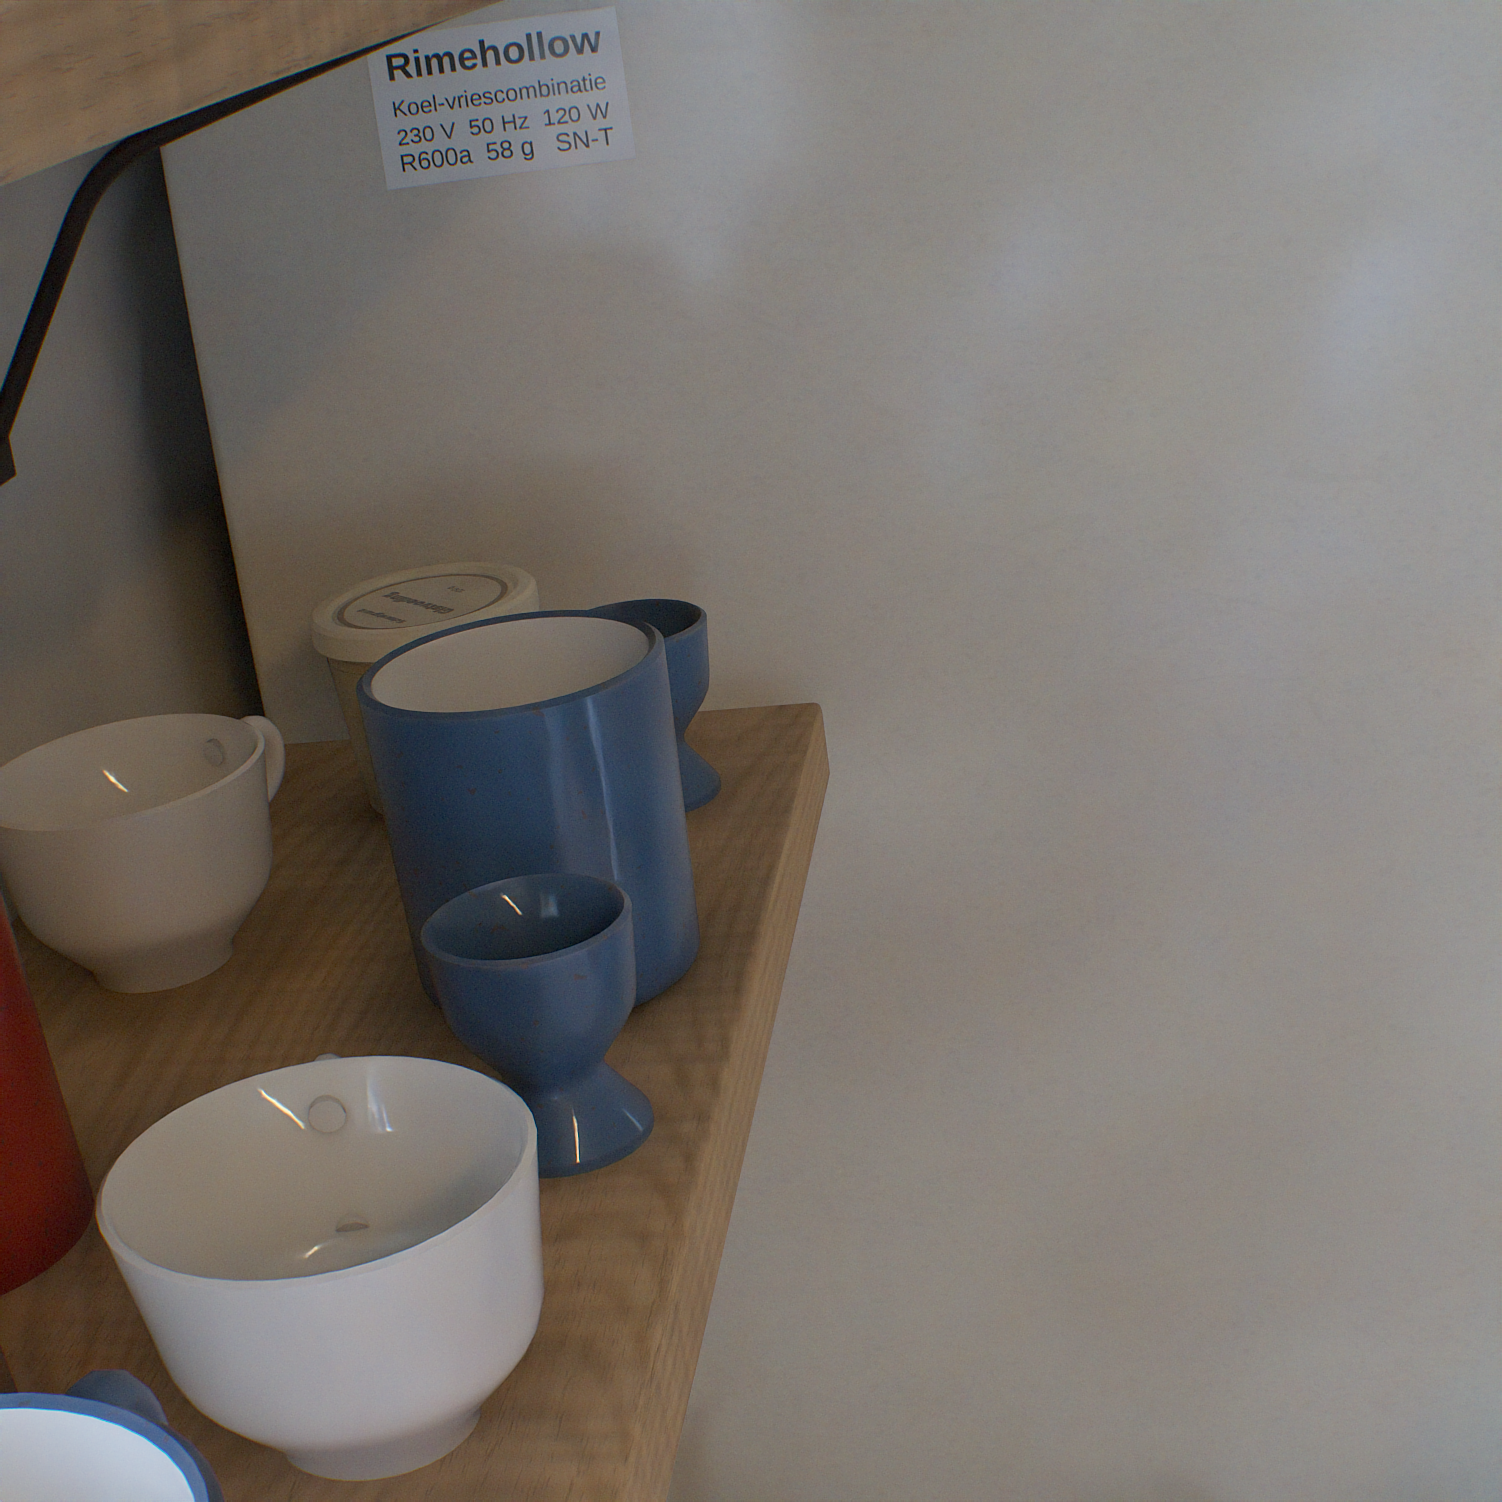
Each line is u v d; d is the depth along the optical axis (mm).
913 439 849
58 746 719
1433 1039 913
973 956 922
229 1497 459
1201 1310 971
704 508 868
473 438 868
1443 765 870
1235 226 807
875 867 913
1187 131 796
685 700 757
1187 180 803
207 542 957
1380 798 878
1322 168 795
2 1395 339
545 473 870
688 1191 553
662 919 637
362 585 805
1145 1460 1004
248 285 856
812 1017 940
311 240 847
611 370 853
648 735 622
